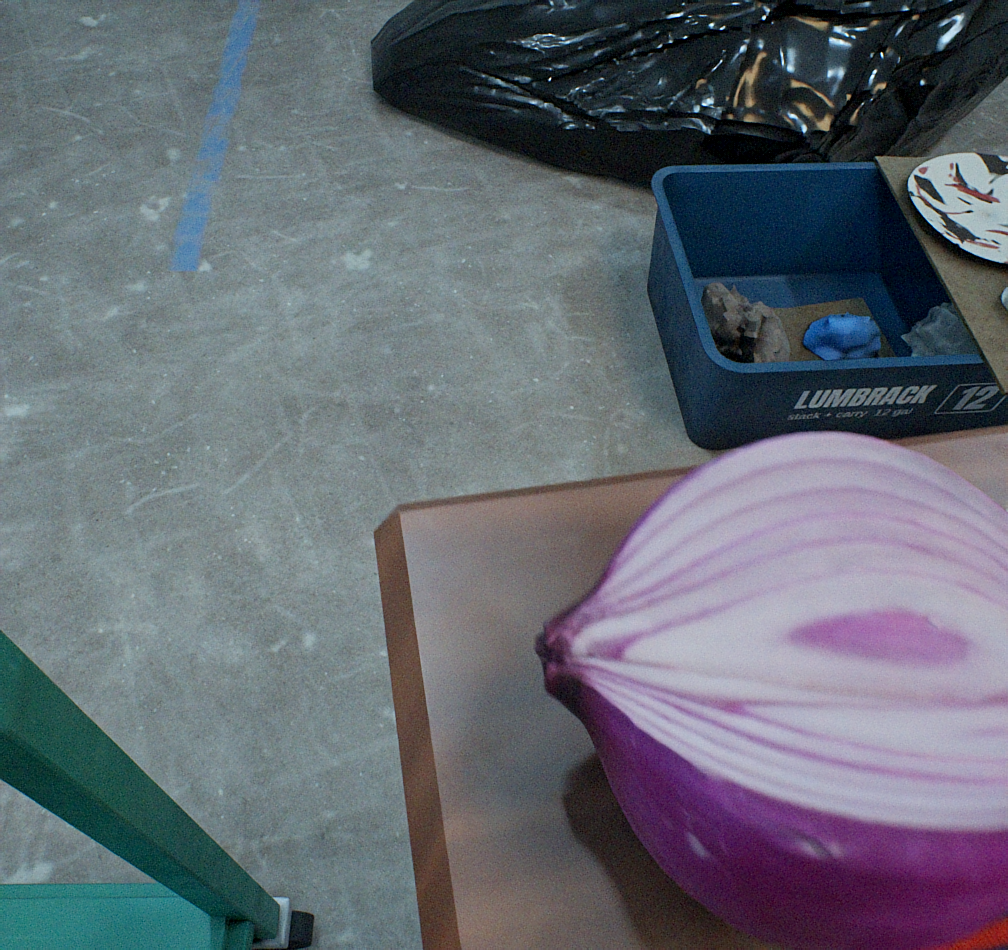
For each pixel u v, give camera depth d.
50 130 1.482
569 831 0.145
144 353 1.200
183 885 0.510
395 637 0.168
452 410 1.167
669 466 1.130
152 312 1.246
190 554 1.022
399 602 0.171
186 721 0.907
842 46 1.260
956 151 1.575
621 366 1.228
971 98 1.401
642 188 1.468
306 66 1.636
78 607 0.975
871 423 1.125
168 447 1.109
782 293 1.331
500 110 1.428
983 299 1.060
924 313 1.320
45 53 1.619
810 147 1.271
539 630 0.166
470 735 0.154
